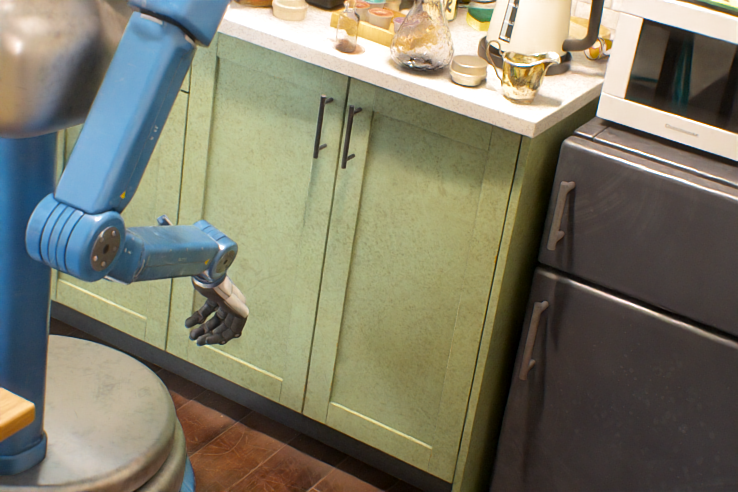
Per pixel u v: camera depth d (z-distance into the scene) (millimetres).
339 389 3017
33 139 2232
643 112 2658
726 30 2530
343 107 2776
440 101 2630
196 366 3306
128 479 2552
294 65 2805
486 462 3017
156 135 2173
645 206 2583
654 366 2676
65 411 2674
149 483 2624
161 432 2655
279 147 2897
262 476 3044
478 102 2593
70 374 2784
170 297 3180
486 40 2812
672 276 2599
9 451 2474
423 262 2803
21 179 2252
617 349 2705
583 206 2647
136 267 2267
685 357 2637
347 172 2820
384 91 2716
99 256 2131
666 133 2647
